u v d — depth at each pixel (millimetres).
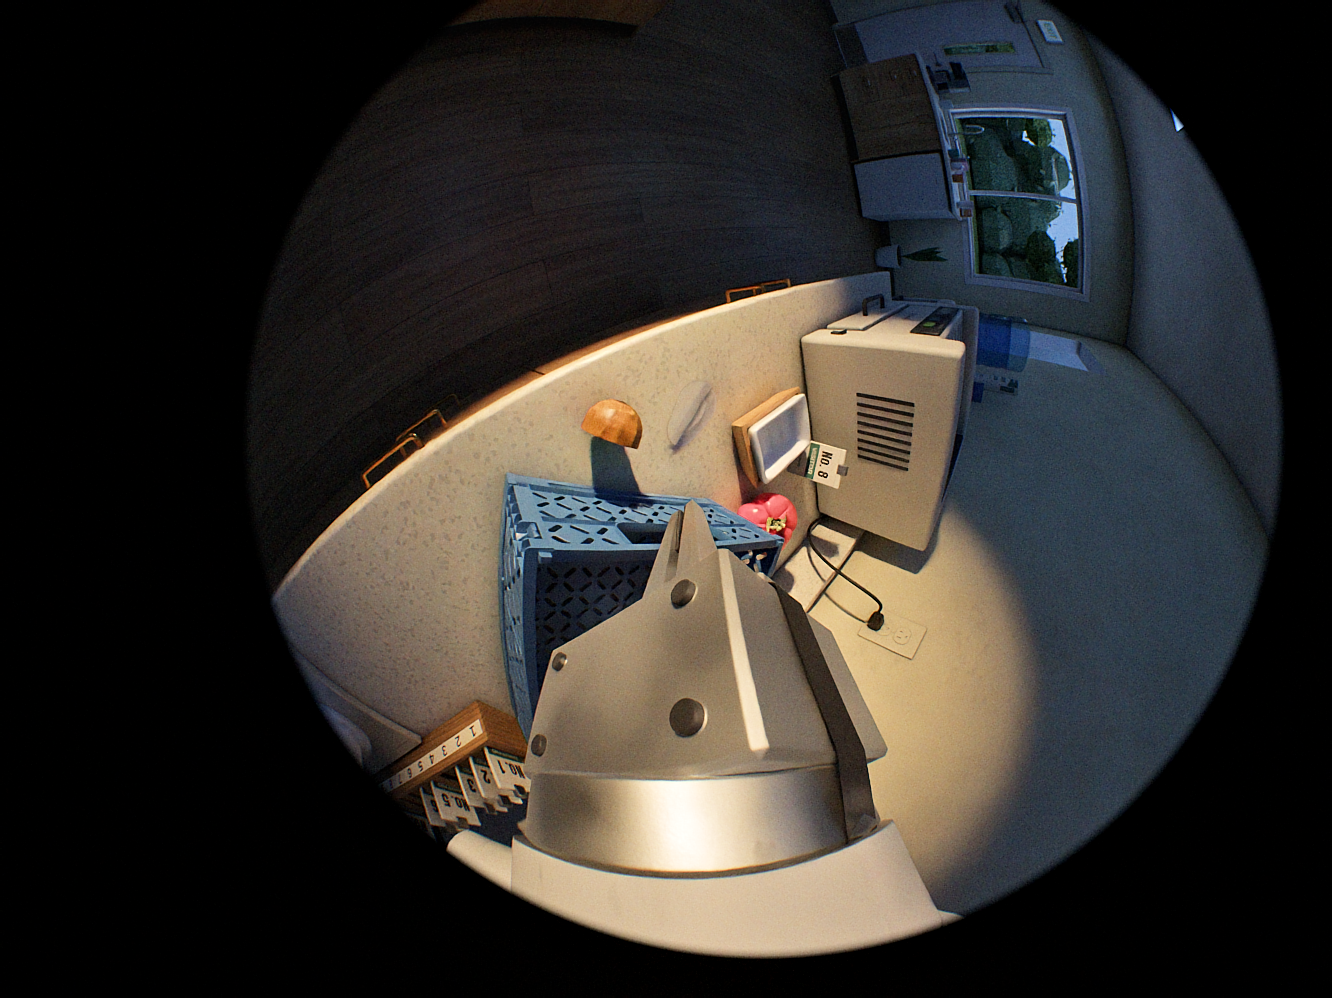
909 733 287
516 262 692
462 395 668
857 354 407
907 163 1675
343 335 263
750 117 1142
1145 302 960
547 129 539
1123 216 860
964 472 766
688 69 760
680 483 357
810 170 1633
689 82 808
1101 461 608
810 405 514
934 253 2218
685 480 362
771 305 405
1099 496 515
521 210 629
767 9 737
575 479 255
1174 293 561
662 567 109
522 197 610
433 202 372
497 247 620
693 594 55
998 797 130
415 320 476
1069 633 302
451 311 570
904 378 377
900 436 425
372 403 402
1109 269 1236
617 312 1044
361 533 88
